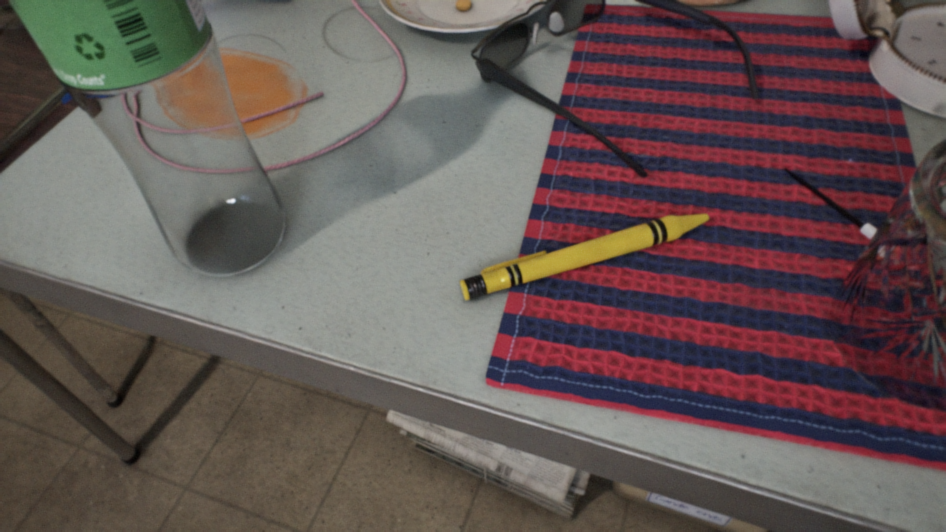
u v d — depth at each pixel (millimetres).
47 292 394
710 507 295
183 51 269
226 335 345
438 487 1052
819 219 356
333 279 359
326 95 467
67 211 410
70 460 1131
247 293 357
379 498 1048
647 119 419
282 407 1165
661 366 306
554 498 906
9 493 1102
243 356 359
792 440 280
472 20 507
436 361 320
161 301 358
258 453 1113
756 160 388
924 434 276
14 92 498
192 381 1214
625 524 994
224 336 347
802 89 427
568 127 420
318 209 394
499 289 336
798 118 409
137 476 1103
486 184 397
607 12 503
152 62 261
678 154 397
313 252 372
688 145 401
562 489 902
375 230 380
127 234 393
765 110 416
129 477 1103
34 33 252
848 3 388
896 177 371
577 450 299
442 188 398
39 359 1272
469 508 1027
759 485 271
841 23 403
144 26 252
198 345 371
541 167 403
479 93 455
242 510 1053
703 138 404
